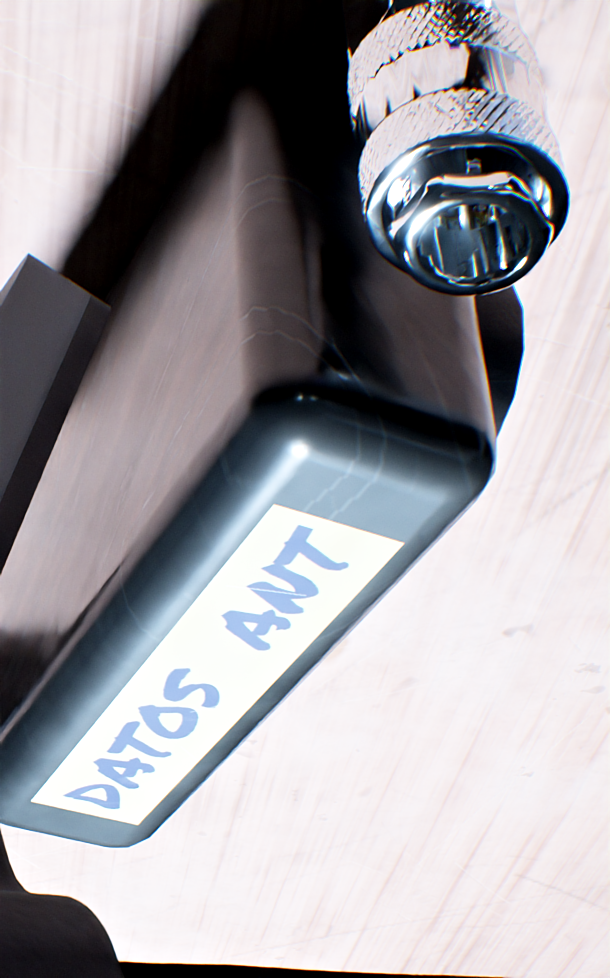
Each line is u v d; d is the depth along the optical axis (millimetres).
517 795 449
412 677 403
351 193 237
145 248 277
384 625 386
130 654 260
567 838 468
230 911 517
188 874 497
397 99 208
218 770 445
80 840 312
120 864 494
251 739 431
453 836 470
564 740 424
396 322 226
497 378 251
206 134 259
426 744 429
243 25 252
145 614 252
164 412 249
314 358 217
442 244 215
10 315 108
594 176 271
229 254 237
